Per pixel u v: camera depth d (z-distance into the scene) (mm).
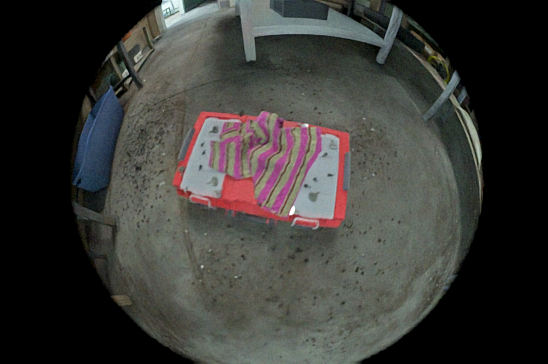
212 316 377
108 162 516
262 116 372
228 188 405
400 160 570
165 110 645
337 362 238
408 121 645
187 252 457
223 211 506
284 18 572
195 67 752
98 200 484
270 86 673
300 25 535
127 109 682
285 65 731
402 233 474
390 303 372
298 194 427
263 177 388
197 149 451
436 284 339
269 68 720
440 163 574
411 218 491
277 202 374
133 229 464
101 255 331
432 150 597
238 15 1106
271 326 374
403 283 399
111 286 297
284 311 399
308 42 840
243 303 407
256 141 397
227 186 406
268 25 522
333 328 360
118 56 618
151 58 919
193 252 459
